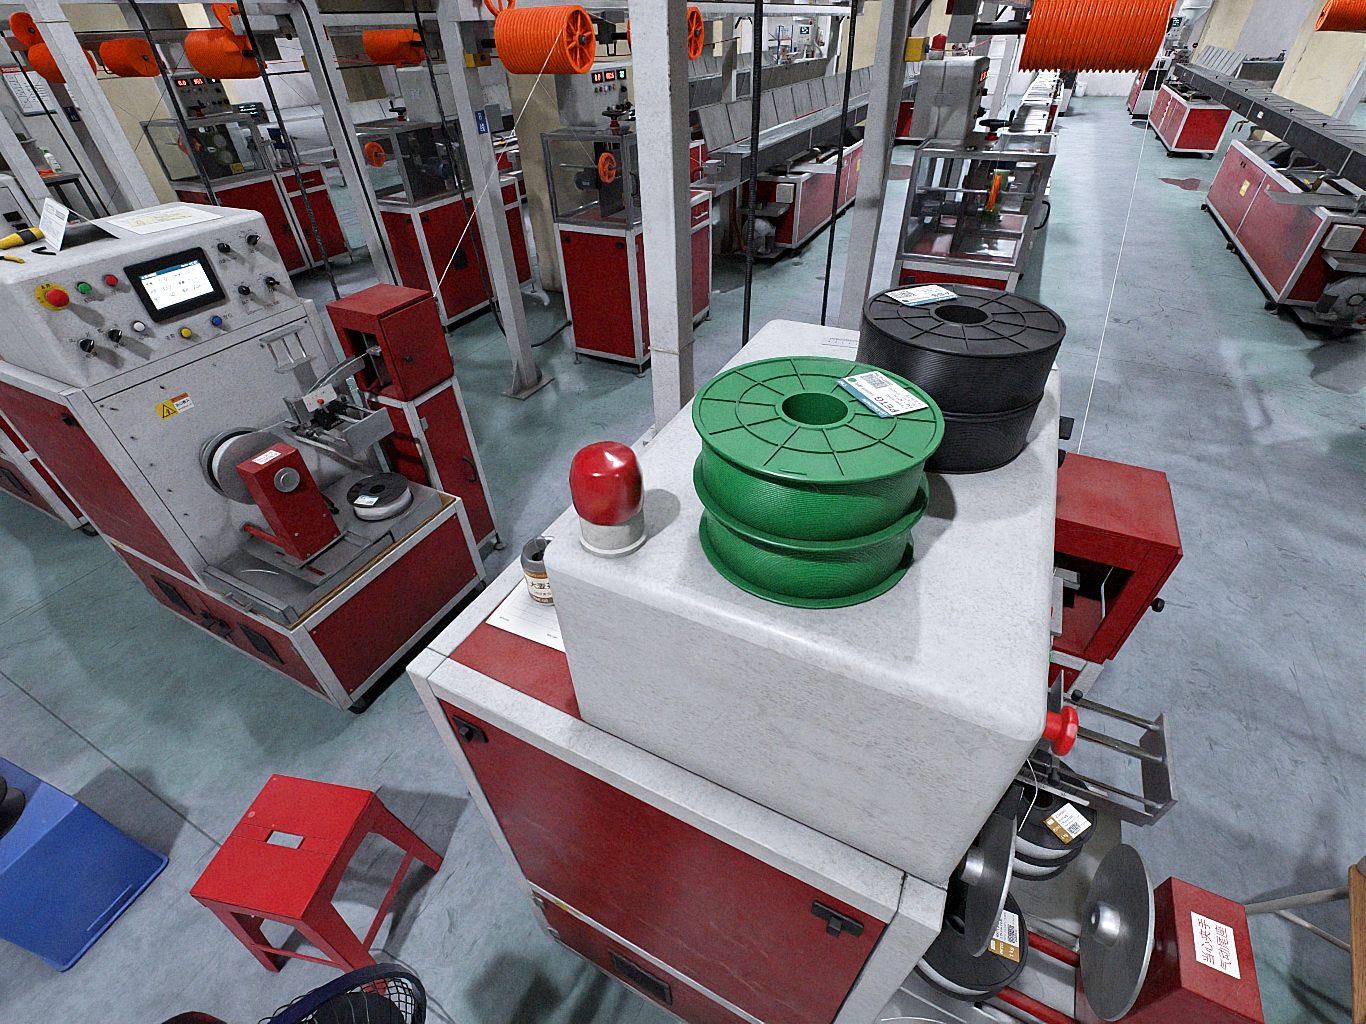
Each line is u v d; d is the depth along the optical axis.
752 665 0.515
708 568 0.540
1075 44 1.771
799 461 0.433
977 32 1.922
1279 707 2.025
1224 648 2.221
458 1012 1.460
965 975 0.930
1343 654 2.182
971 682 0.439
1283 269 4.586
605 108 3.592
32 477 2.650
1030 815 1.091
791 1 24.319
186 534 1.815
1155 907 0.823
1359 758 1.877
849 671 0.465
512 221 4.997
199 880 1.282
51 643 2.409
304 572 1.849
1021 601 0.498
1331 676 2.112
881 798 0.542
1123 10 1.689
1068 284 5.239
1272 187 5.222
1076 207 7.308
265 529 2.018
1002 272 2.766
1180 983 0.721
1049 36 1.788
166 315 1.615
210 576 1.850
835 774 0.554
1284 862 1.656
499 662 0.813
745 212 5.624
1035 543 0.552
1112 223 6.716
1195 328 4.450
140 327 1.567
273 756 2.001
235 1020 1.456
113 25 6.825
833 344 0.900
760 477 0.438
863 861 0.605
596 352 4.135
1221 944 0.748
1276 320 4.527
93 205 6.637
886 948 0.629
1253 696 2.061
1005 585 0.513
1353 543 2.630
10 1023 1.458
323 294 5.622
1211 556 2.596
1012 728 0.422
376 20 3.689
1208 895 0.791
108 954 1.569
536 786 0.850
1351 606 2.355
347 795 1.420
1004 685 0.436
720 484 0.477
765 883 0.680
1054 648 1.194
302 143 14.144
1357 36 8.273
